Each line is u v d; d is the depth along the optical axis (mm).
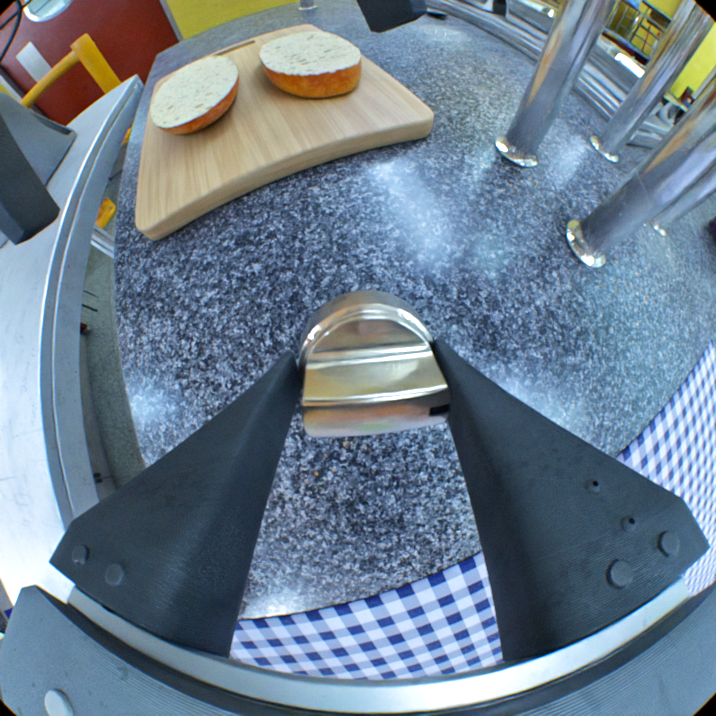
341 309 84
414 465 146
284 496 146
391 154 181
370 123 164
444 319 158
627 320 153
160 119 141
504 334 155
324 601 133
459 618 125
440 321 158
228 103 154
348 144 169
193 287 169
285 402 86
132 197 191
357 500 144
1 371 145
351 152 178
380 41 227
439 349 88
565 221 168
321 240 170
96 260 1201
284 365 90
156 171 169
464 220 169
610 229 124
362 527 141
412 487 144
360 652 123
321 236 170
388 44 224
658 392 142
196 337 163
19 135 105
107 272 1177
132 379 161
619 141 152
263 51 163
